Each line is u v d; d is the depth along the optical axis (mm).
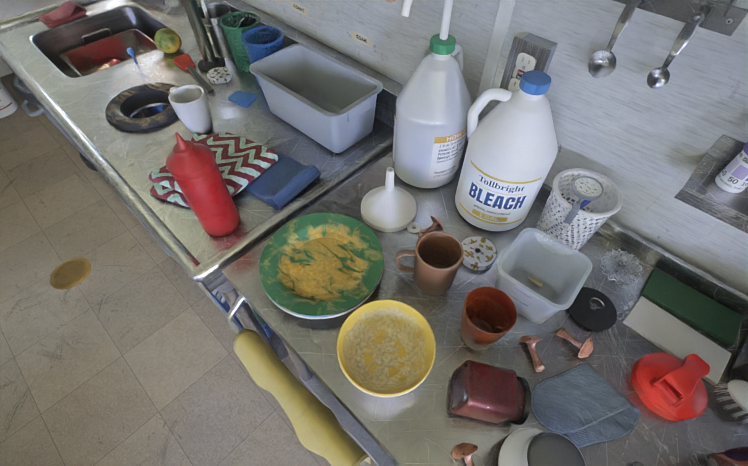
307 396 640
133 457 1318
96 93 1112
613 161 705
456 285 709
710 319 660
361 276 691
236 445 1342
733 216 525
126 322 1618
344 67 961
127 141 983
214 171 691
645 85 599
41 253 1829
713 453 545
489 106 826
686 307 673
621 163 697
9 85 2689
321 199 890
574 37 631
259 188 870
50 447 1335
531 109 603
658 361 596
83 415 1398
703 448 549
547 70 693
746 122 539
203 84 1125
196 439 1352
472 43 768
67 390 1450
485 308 681
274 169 906
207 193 701
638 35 568
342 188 858
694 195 544
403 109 734
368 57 1003
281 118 1035
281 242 732
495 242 770
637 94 614
